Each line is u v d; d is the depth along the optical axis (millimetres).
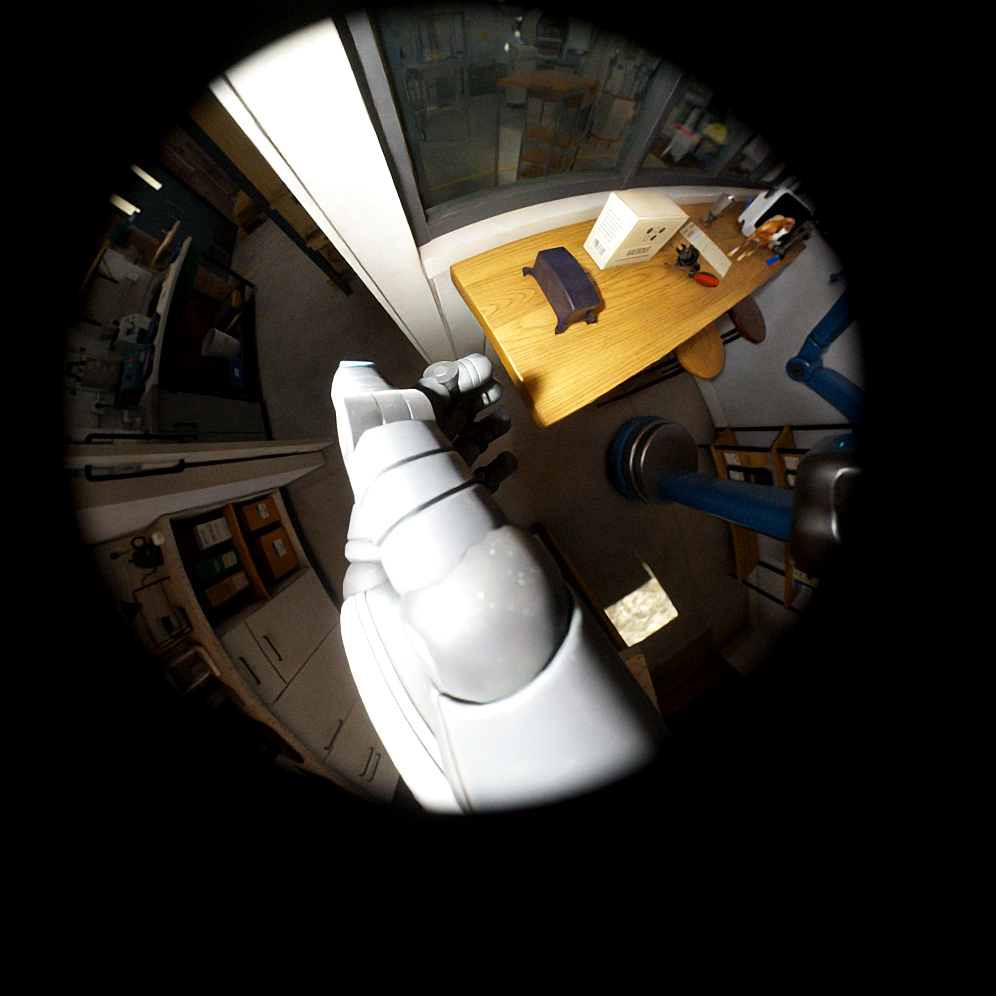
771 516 277
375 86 64
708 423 1070
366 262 210
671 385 1146
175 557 406
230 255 1915
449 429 117
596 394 230
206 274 1371
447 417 118
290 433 1377
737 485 480
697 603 849
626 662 243
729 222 242
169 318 708
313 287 1559
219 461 620
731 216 243
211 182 1321
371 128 85
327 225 143
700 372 466
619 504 1089
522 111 1882
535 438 1205
